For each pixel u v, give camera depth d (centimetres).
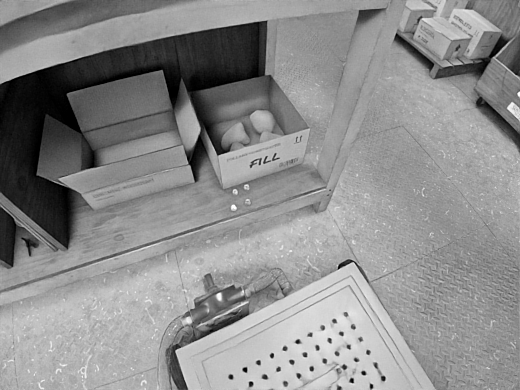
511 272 97.6
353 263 79.8
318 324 71.2
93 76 99.4
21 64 33.6
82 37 34.7
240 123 98.9
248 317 71.2
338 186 117.3
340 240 103.9
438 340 85.0
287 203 92.8
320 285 76.1
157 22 37.2
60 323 84.6
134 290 91.9
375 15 51.4
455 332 86.3
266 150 85.3
